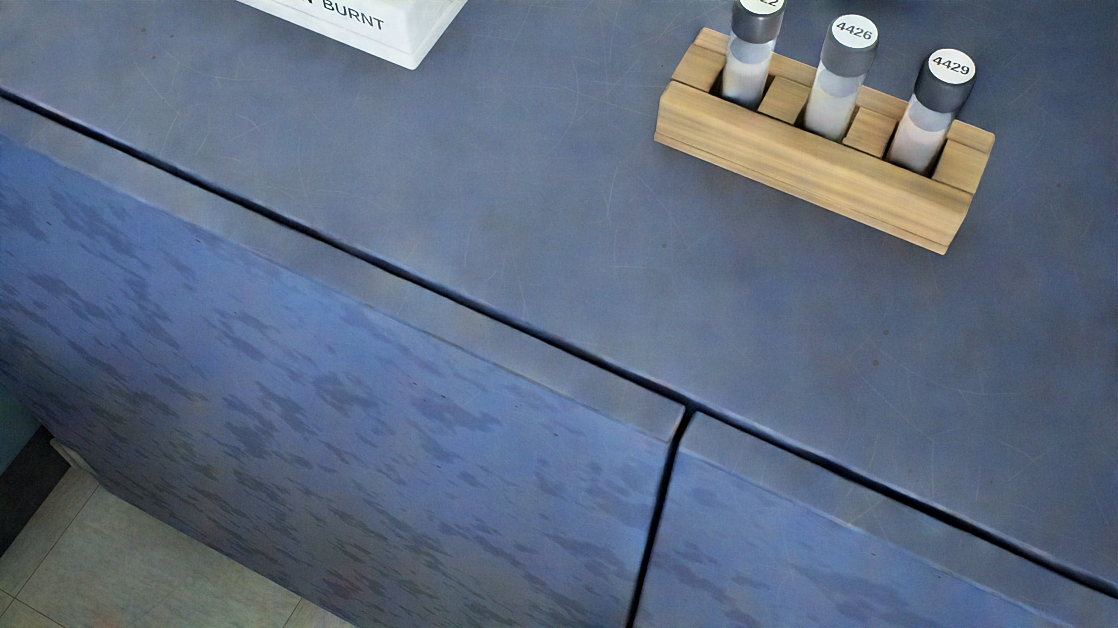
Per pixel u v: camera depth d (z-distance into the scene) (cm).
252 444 77.4
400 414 57.0
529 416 48.9
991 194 50.2
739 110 48.7
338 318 50.3
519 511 60.7
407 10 50.4
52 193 55.1
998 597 41.4
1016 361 45.9
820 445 44.0
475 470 58.6
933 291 47.6
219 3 56.0
